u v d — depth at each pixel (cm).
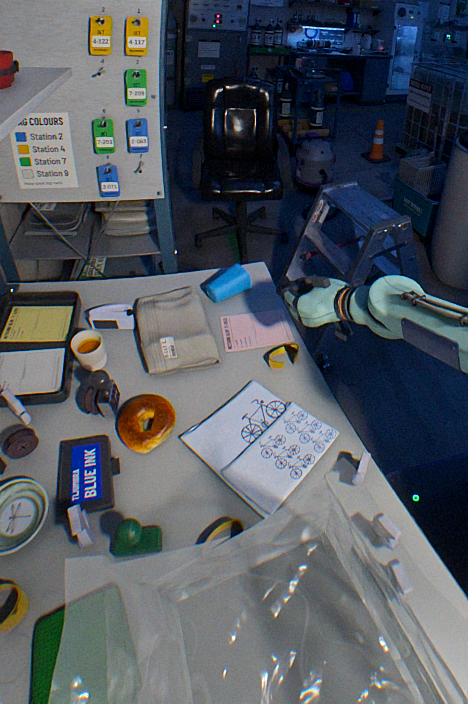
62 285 63.6
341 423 47.4
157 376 49.6
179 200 262.0
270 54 547.1
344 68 639.4
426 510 61.4
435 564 24.3
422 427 108.1
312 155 300.9
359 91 632.2
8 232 70.1
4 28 56.1
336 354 145.7
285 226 252.9
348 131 489.4
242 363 57.6
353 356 145.4
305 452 40.0
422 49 756.3
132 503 26.7
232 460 36.9
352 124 522.5
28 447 27.5
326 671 13.1
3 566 14.3
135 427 37.0
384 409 116.8
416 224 251.9
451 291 197.7
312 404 50.8
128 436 35.2
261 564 23.1
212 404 47.0
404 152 420.8
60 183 67.4
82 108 68.0
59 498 23.2
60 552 18.0
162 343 53.9
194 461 35.7
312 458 39.0
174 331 59.2
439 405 119.0
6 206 71.6
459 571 44.4
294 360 59.1
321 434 43.7
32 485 23.1
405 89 678.8
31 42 59.8
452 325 35.5
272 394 51.1
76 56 65.5
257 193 201.9
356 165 380.4
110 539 21.4
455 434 104.3
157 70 75.2
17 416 31.2
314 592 20.6
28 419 30.9
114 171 71.9
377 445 99.5
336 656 14.5
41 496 22.4
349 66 665.2
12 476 23.6
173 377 50.5
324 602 19.6
